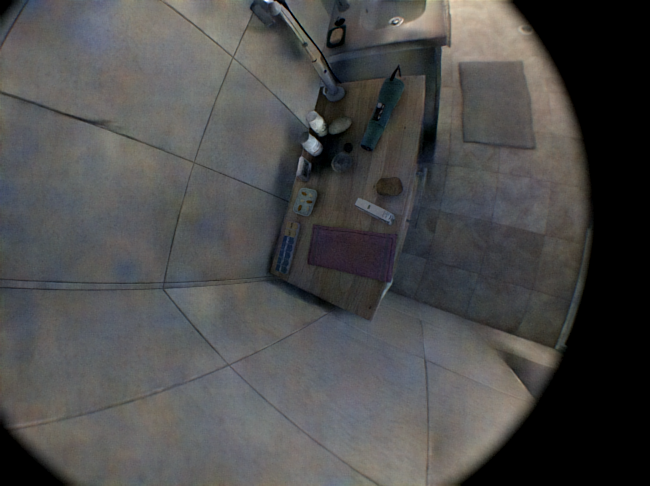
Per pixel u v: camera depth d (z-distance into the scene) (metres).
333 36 0.626
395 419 0.204
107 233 0.337
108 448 0.105
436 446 0.151
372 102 0.579
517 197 0.701
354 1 0.607
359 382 0.285
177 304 0.403
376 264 0.503
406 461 0.137
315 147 0.645
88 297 0.303
